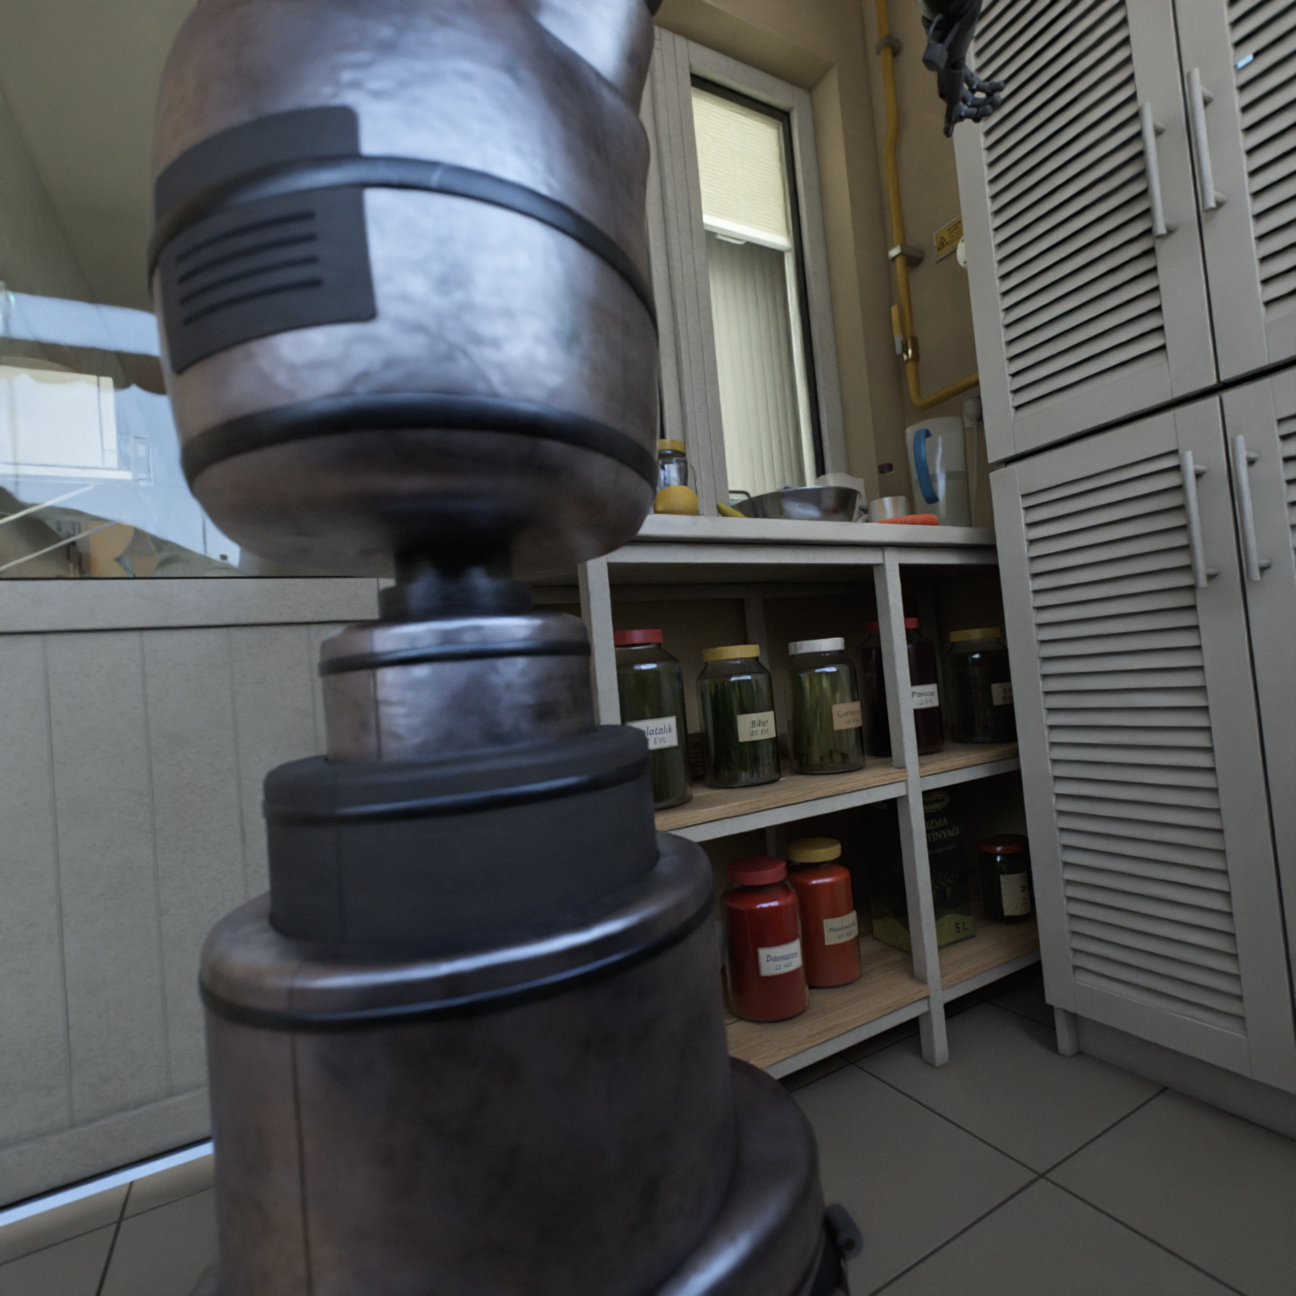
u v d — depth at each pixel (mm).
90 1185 1018
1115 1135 940
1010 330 1127
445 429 443
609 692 900
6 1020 1013
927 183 1737
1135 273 959
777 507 1282
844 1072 1143
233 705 1178
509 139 462
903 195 1802
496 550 593
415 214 431
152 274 488
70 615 1072
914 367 1720
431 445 443
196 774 1146
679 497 987
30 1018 1026
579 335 492
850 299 1816
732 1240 494
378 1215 405
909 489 1827
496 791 468
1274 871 863
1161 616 962
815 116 1886
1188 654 936
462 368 442
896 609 1165
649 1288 452
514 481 475
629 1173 450
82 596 1081
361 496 456
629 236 567
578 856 497
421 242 431
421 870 456
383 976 412
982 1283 738
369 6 439
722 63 1750
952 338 1702
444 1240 406
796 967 1070
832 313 1871
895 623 1161
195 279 445
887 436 1802
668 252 1649
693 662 1466
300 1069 415
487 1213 411
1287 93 812
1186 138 896
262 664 1203
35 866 1042
